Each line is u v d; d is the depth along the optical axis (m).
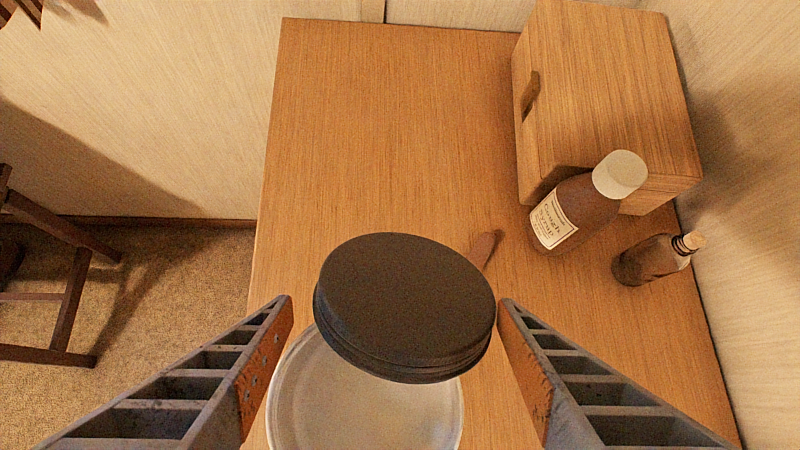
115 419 0.098
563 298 0.431
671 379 0.410
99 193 1.088
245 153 0.916
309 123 0.479
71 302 1.041
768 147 0.386
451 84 0.520
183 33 0.609
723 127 0.435
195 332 1.185
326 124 0.481
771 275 0.381
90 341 1.151
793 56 0.366
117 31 0.604
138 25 0.595
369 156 0.471
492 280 0.430
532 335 0.133
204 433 0.091
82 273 1.080
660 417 0.097
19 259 1.198
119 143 0.873
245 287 1.245
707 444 0.090
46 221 0.942
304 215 0.437
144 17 0.582
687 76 0.484
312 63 0.512
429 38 0.545
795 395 0.358
